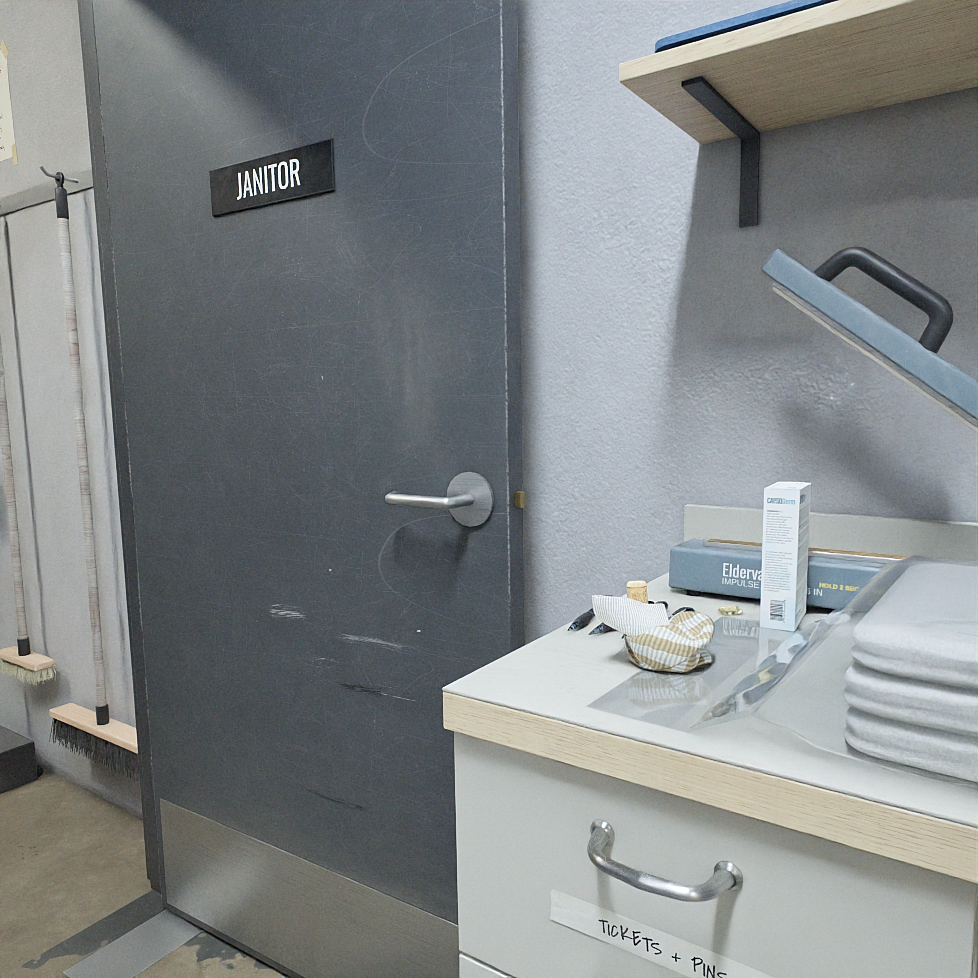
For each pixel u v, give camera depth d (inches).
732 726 22.96
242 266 54.27
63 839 81.09
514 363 44.35
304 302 51.47
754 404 42.52
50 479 87.96
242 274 54.36
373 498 50.17
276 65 50.38
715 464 44.13
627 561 47.97
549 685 26.45
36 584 92.72
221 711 61.39
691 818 22.18
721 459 43.90
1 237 87.94
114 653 84.30
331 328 50.44
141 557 64.86
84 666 88.36
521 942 26.29
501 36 41.49
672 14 42.70
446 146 44.12
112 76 59.54
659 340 45.19
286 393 53.38
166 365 60.12
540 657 29.33
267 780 59.27
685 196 43.40
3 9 82.03
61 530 87.85
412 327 46.89
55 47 77.37
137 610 68.56
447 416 46.25
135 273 60.87
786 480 42.01
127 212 60.51
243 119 52.55
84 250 78.66
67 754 93.06
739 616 34.37
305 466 53.20
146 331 60.97
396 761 51.75
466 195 43.77
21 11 80.11
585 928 24.67
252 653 58.53
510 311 43.68
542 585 51.75
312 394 52.05
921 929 19.03
